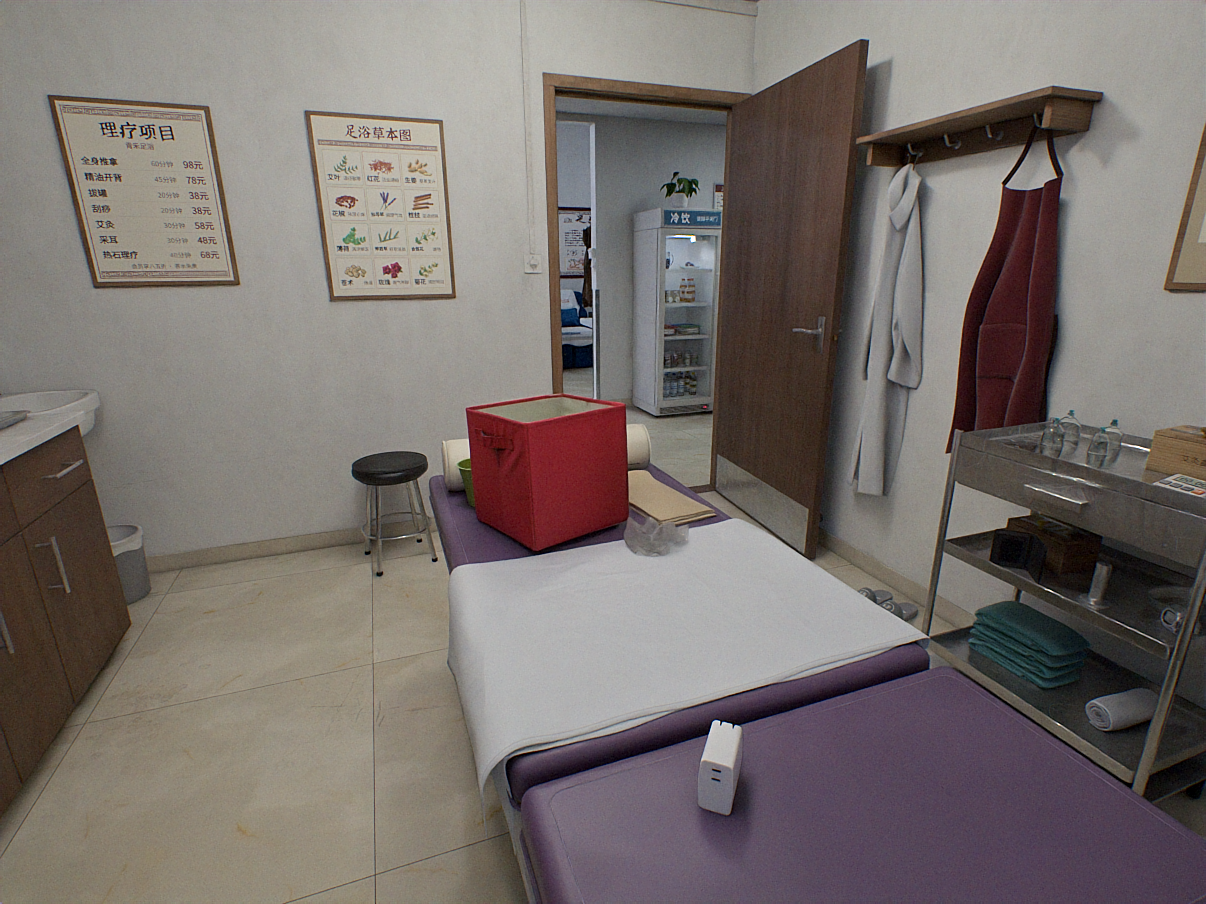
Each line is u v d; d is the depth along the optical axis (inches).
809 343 101.89
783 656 37.74
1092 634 70.80
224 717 71.27
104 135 87.67
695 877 24.23
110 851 54.86
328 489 112.31
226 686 76.61
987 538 70.97
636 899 23.40
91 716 71.59
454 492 66.50
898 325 89.48
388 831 56.62
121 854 54.57
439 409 115.39
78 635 70.64
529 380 119.95
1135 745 57.26
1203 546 46.62
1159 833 25.96
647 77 112.16
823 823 26.55
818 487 104.11
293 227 99.25
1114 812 26.98
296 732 68.87
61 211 88.72
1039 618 68.63
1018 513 77.66
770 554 51.10
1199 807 58.49
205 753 65.96
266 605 95.15
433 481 70.38
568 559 50.70
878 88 91.06
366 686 76.41
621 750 31.45
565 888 23.87
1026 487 57.92
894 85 88.33
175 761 64.91
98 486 99.59
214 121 92.02
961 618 86.98
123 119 87.91
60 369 93.69
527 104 105.95
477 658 37.70
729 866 24.67
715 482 141.03
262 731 69.06
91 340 94.05
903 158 87.77
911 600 95.20
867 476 94.90
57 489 69.73
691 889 23.77
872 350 91.25
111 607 79.27
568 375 300.29
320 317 104.17
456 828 56.87
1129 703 58.92
